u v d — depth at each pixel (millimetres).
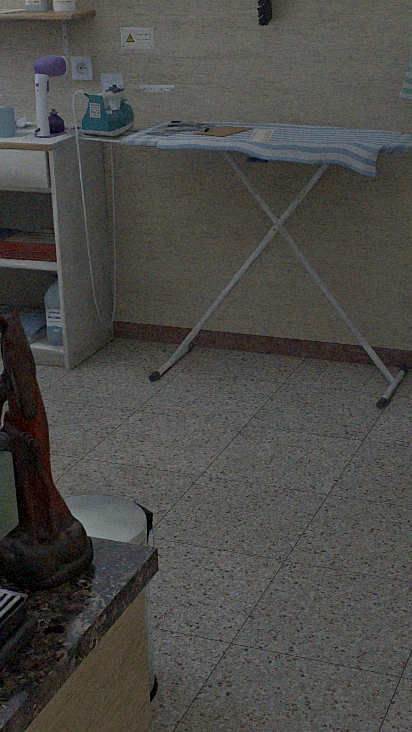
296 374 4365
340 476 3566
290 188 4322
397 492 3457
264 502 3422
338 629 2805
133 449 3790
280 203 4356
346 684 2605
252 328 4575
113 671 1292
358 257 4317
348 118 4154
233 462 3679
